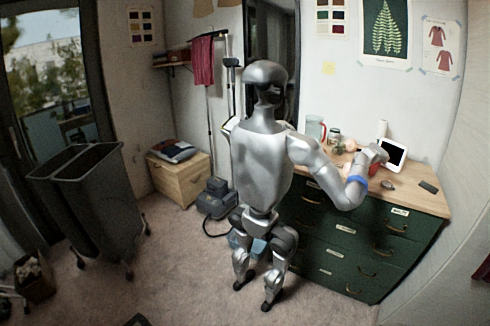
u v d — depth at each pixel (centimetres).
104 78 147.1
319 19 92.9
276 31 111.0
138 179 198.2
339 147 95.8
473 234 31.9
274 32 112.1
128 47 154.2
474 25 35.6
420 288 50.0
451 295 38.1
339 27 87.9
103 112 156.4
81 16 114.2
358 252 78.4
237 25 127.6
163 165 177.2
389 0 64.4
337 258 87.8
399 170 73.1
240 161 62.7
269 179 57.1
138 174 197.0
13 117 93.0
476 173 38.4
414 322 51.8
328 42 95.6
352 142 93.6
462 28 44.2
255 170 59.4
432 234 51.6
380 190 65.7
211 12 135.8
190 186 183.4
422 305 48.5
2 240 81.5
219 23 136.0
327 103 110.1
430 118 72.2
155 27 168.5
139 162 195.2
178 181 169.8
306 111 120.9
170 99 208.4
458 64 52.7
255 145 56.1
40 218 119.9
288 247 67.7
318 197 84.6
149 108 190.6
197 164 184.4
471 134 45.3
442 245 48.4
